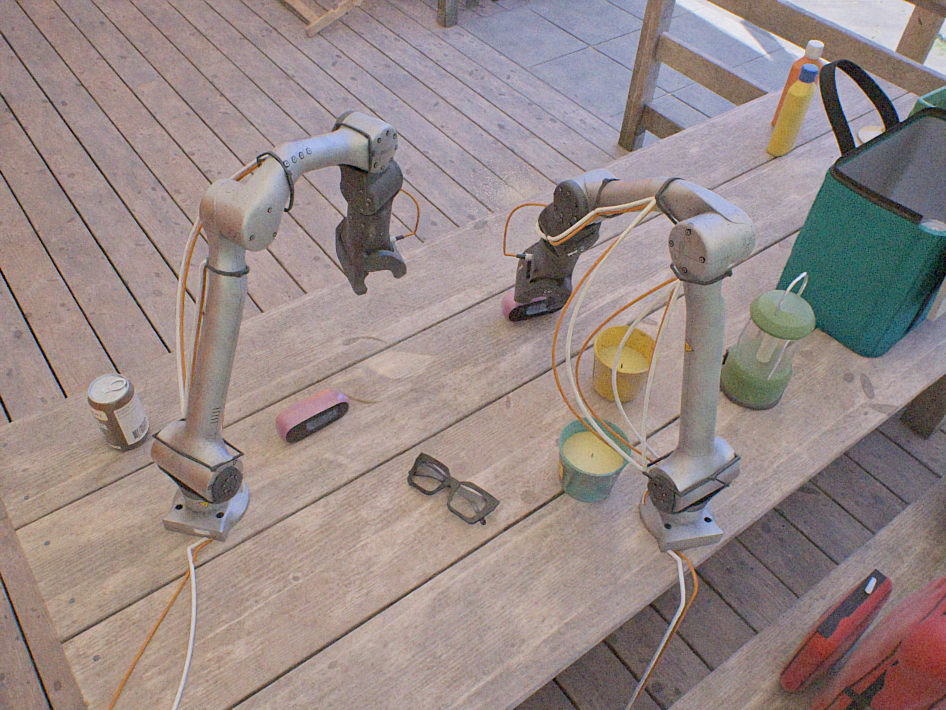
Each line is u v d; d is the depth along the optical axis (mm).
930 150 1471
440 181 2984
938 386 2142
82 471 1183
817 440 1272
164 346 2411
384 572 1092
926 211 1530
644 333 1296
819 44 1756
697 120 3340
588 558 1118
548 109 3354
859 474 2157
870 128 1886
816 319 1434
